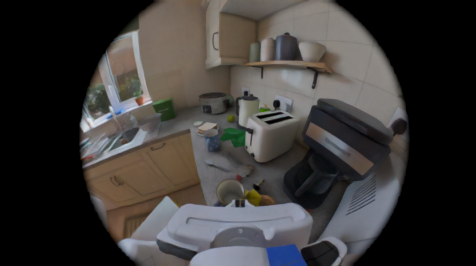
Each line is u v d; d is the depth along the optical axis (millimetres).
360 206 126
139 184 683
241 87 995
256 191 315
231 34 464
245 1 242
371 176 157
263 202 283
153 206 848
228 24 409
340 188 310
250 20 436
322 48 225
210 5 386
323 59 288
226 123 764
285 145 448
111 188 469
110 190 464
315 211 257
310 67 297
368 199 113
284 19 313
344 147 129
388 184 75
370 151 90
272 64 436
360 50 142
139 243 97
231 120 748
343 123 123
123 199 603
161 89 819
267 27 428
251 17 402
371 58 123
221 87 1201
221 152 504
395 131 114
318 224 218
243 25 447
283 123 378
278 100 607
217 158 469
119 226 450
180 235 66
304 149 533
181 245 60
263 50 436
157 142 599
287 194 308
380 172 123
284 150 473
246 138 464
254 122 382
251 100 567
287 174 355
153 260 90
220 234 76
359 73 188
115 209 581
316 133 177
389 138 63
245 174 401
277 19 343
